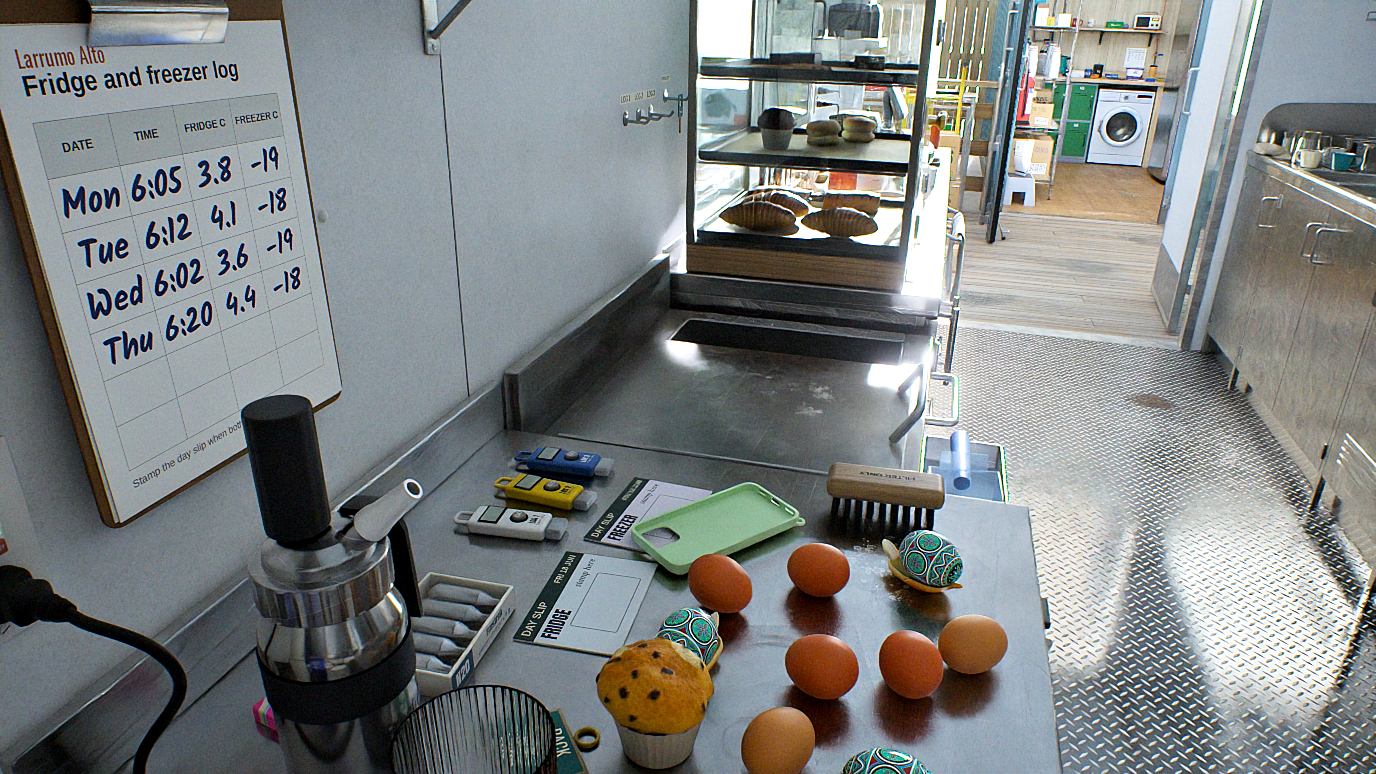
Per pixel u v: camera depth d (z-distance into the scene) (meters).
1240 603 2.213
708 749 0.574
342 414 0.757
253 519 0.665
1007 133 5.586
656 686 0.529
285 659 0.455
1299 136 3.347
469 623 0.670
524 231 1.051
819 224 1.575
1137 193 7.936
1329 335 2.707
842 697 0.621
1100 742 1.772
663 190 1.558
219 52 0.549
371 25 0.724
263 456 0.433
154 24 0.493
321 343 0.676
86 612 0.530
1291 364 2.969
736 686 0.629
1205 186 3.898
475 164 0.920
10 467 0.466
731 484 0.906
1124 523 2.574
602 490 0.889
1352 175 3.134
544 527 0.801
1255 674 1.963
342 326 0.741
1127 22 9.459
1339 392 2.595
